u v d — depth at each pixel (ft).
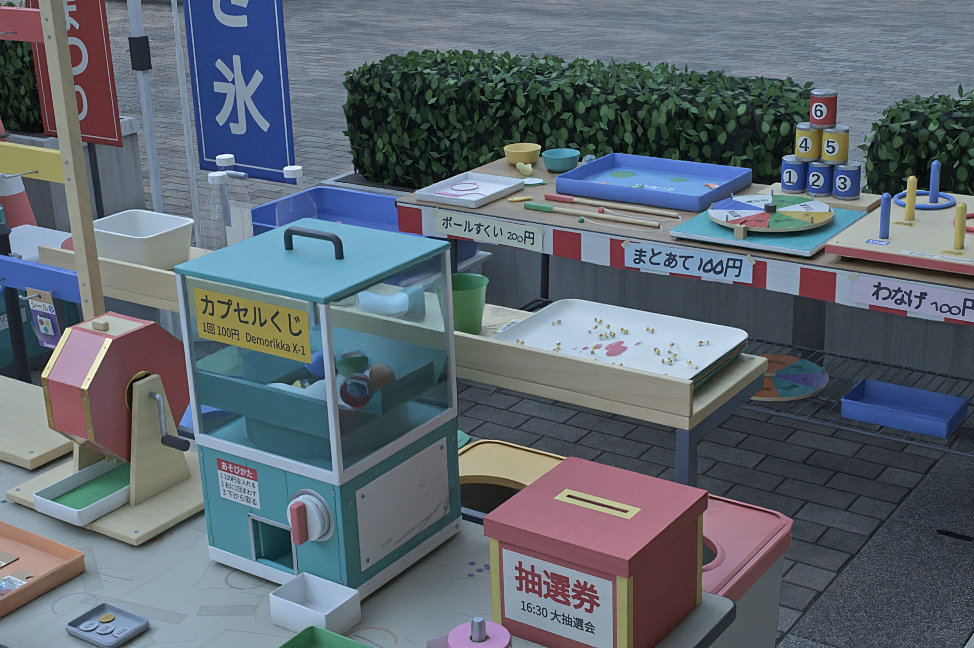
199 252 8.945
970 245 10.492
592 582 5.754
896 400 11.603
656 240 11.400
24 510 7.375
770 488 12.316
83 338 7.086
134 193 20.913
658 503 6.027
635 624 5.784
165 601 6.474
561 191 12.803
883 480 12.376
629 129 14.374
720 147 13.882
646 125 14.266
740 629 7.548
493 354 6.843
